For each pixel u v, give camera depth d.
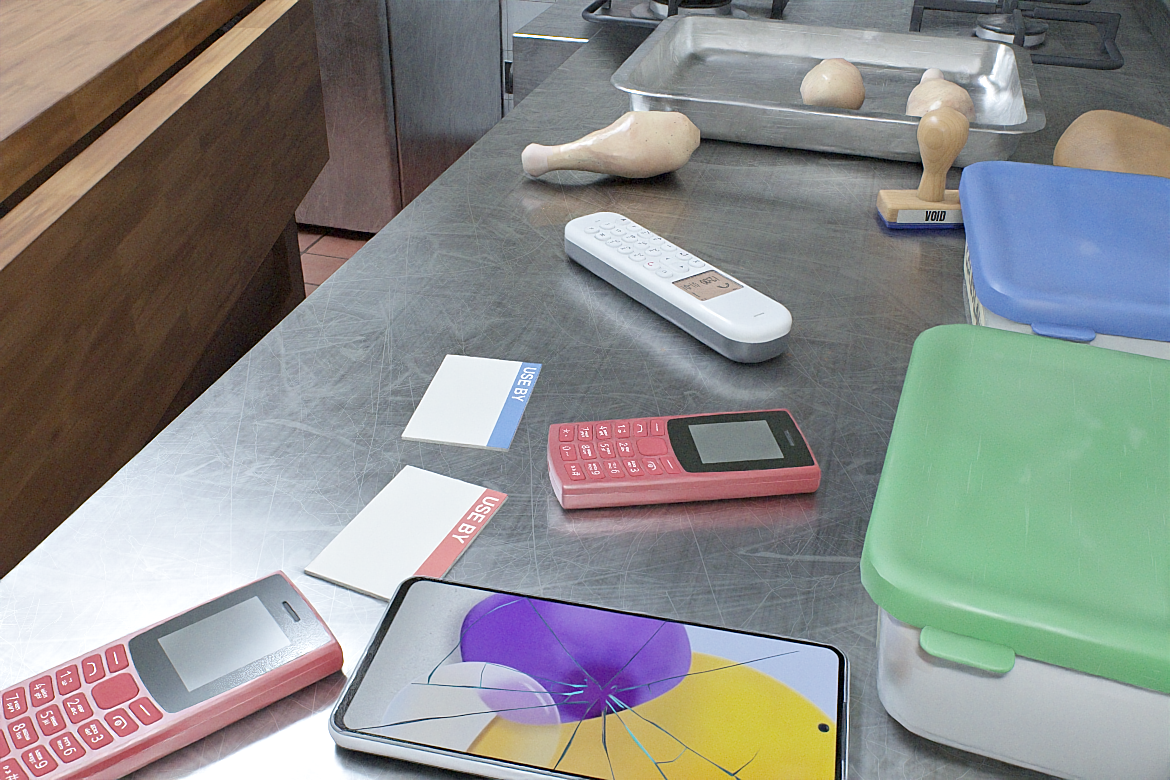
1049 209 0.554
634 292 0.607
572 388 0.535
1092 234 0.528
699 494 0.455
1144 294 0.475
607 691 0.359
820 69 0.863
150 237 0.930
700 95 0.808
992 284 0.476
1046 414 0.392
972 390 0.404
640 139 0.750
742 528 0.446
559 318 0.595
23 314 0.730
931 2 1.191
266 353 0.557
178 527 0.440
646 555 0.431
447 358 0.552
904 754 0.351
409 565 0.420
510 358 0.558
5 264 0.706
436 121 2.855
